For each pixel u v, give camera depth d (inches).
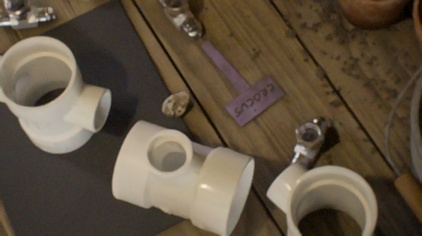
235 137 43.36
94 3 47.19
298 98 43.84
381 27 44.53
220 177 37.98
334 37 44.99
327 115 43.34
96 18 46.60
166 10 44.66
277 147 42.95
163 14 46.47
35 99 44.81
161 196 38.83
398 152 42.27
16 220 42.64
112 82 45.04
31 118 40.22
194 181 38.28
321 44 44.91
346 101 43.60
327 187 38.48
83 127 41.20
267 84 44.20
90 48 45.93
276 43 45.15
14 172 43.63
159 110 44.17
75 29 46.47
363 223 38.84
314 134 41.62
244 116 43.65
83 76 45.33
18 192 43.20
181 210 38.88
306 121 41.29
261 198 42.20
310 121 41.27
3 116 44.89
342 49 44.68
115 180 39.09
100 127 41.73
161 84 44.72
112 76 45.17
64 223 42.34
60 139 42.49
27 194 43.11
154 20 46.38
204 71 44.94
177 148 38.89
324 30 45.20
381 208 41.26
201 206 38.08
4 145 44.26
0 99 42.05
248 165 40.21
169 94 44.46
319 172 37.34
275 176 42.38
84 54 45.83
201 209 38.13
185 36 45.83
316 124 41.18
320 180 38.18
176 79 44.95
